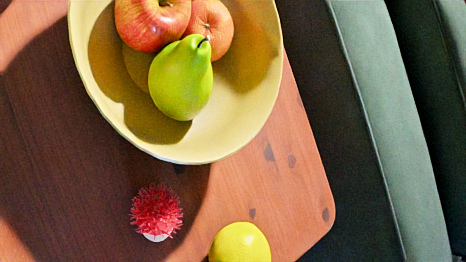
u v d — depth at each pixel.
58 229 0.338
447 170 0.639
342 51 0.529
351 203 0.595
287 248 0.475
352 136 0.553
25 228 0.323
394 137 0.545
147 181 0.389
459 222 0.646
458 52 0.568
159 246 0.388
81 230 0.349
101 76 0.352
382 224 0.561
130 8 0.330
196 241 0.411
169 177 0.403
